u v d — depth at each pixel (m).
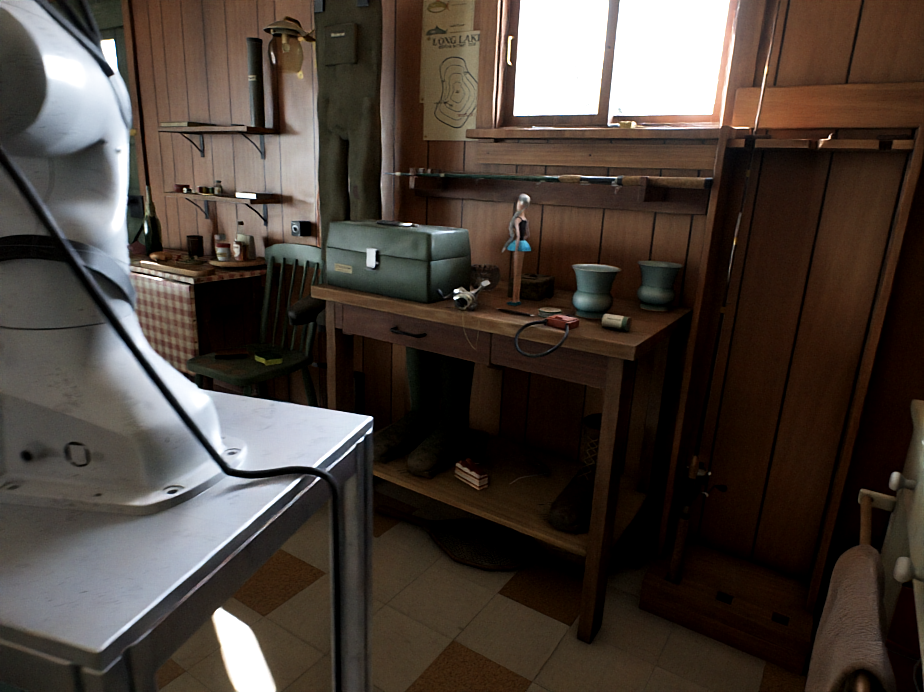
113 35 3.007
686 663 1.520
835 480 1.513
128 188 3.221
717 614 1.583
